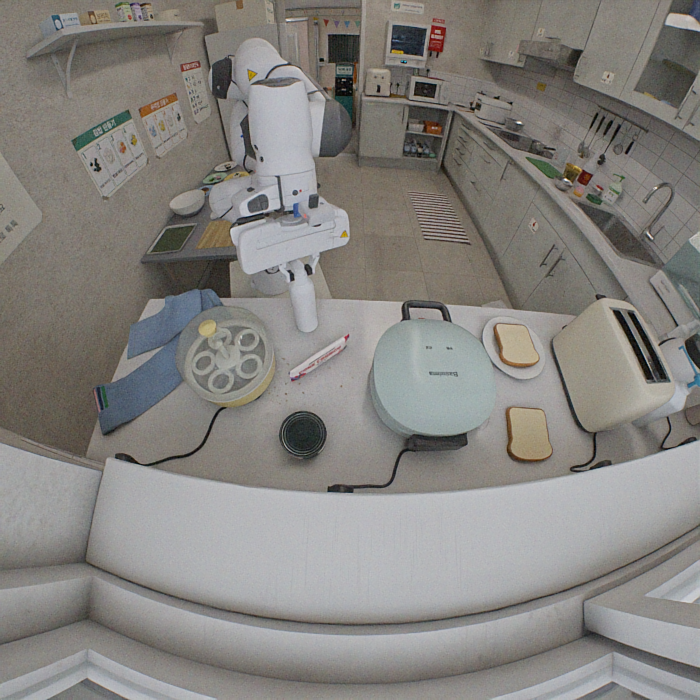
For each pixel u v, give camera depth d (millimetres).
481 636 158
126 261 1063
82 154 678
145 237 1176
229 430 485
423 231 2249
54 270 678
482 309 652
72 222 720
